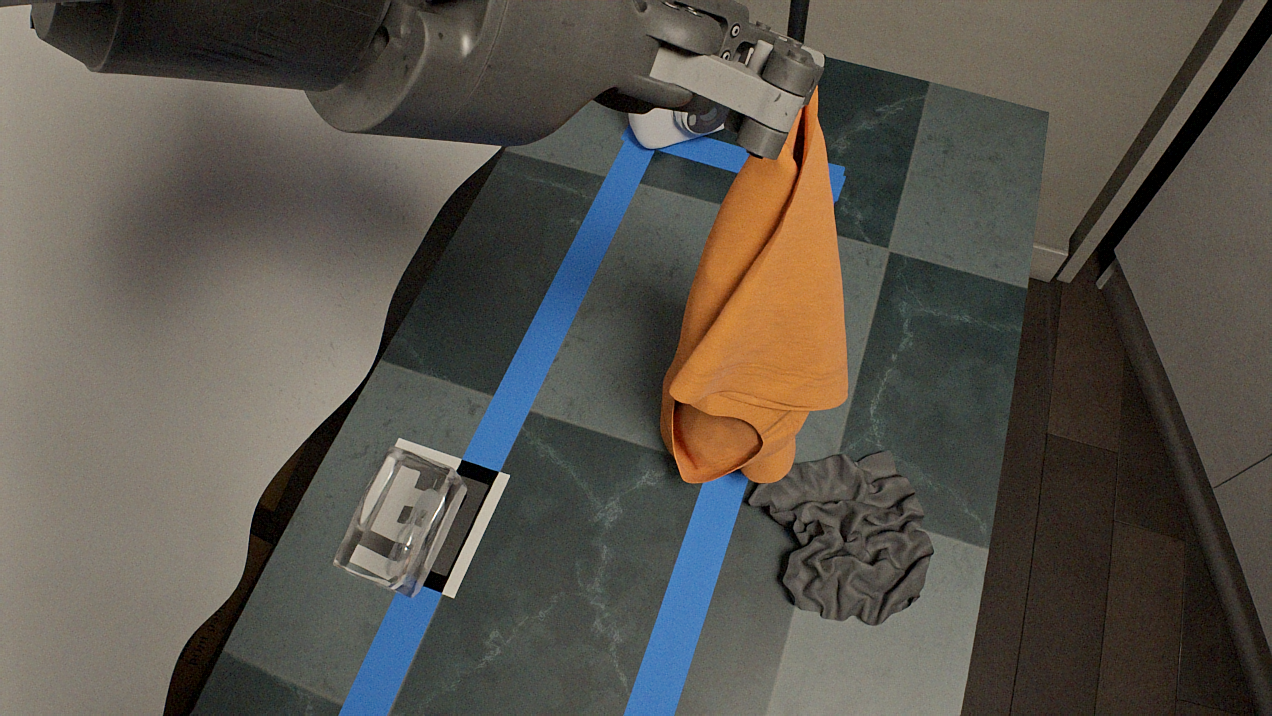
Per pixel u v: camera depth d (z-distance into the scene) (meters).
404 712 0.494
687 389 0.382
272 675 0.502
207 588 0.500
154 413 0.439
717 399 0.419
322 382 0.567
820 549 0.528
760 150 0.190
